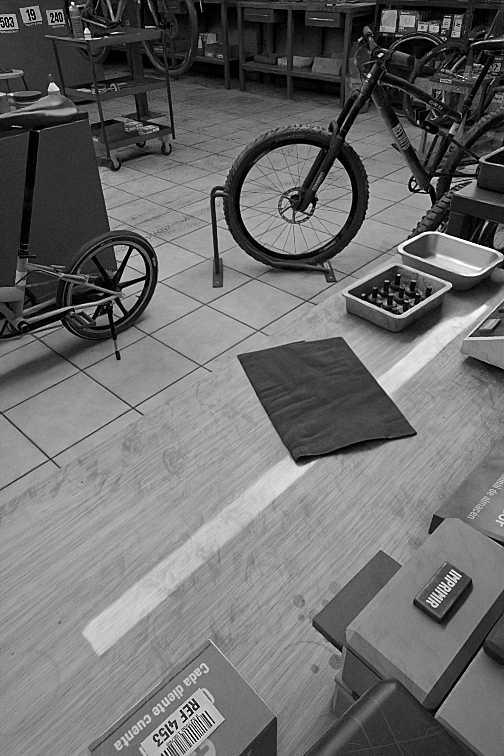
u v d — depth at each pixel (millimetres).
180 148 4587
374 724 197
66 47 5558
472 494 476
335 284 2689
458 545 344
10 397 2052
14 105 2221
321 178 2446
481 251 862
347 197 3614
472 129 2694
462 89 3652
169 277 2784
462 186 1677
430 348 709
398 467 548
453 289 828
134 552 477
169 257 2962
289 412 612
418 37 4920
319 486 531
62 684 392
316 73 5637
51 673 398
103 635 420
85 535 492
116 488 534
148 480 541
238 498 522
